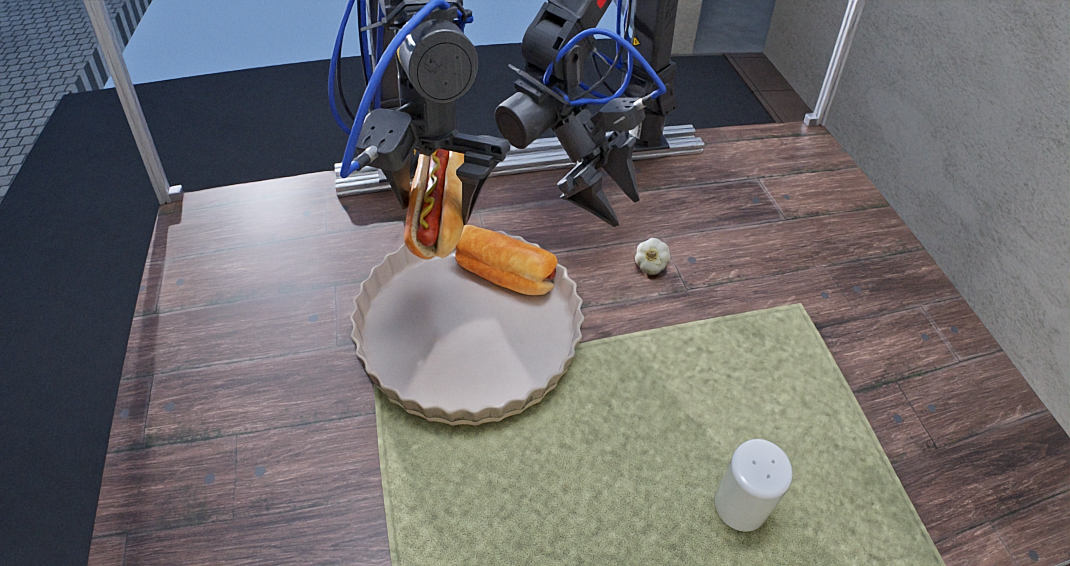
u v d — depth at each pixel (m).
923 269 0.992
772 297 0.935
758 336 0.879
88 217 2.213
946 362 0.867
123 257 2.088
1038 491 0.732
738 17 3.496
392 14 0.562
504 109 0.836
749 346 0.867
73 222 2.192
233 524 0.669
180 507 0.676
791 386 0.826
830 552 0.677
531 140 0.847
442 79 0.559
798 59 2.927
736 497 0.660
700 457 0.754
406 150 0.599
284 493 0.699
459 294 0.899
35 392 1.708
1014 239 1.850
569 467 0.739
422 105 0.624
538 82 0.826
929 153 2.181
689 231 1.019
